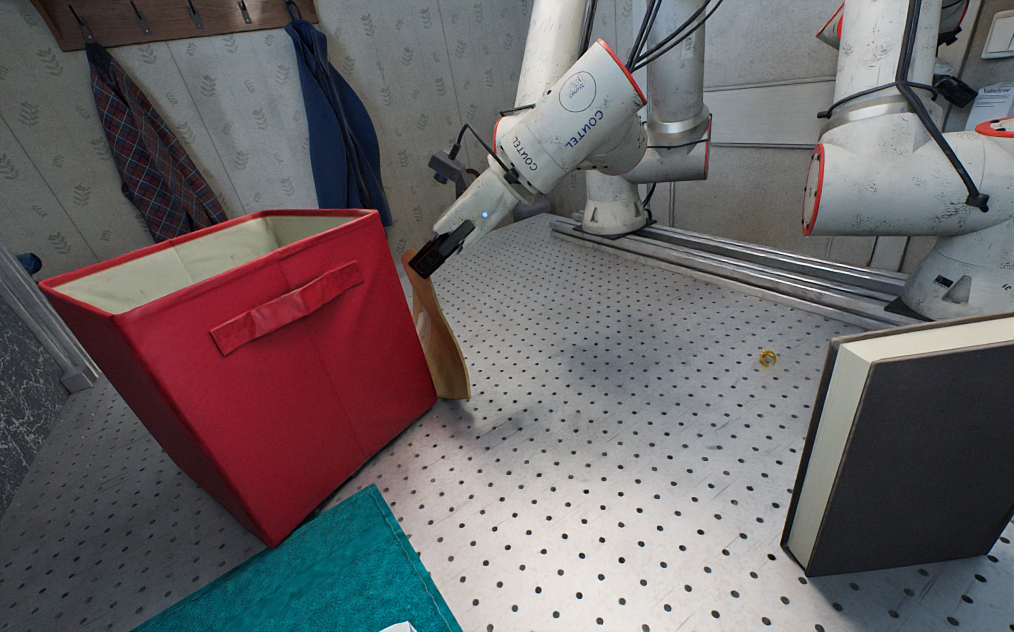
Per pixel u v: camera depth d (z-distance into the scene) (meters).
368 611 0.382
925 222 0.488
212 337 0.371
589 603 0.361
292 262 0.420
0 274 0.772
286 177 1.823
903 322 0.571
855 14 0.518
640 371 0.614
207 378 0.373
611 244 0.999
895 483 0.295
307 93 1.650
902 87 0.474
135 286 0.536
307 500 0.475
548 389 0.614
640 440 0.505
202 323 0.363
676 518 0.414
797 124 1.258
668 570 0.374
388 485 0.510
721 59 1.383
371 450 0.542
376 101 1.894
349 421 0.508
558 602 0.366
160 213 1.589
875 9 0.498
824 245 1.332
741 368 0.584
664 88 0.774
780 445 0.466
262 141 1.737
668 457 0.481
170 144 1.546
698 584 0.360
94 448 0.675
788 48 1.217
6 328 0.750
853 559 0.338
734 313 0.702
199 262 0.588
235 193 1.753
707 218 1.648
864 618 0.321
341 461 0.507
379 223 0.493
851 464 0.285
